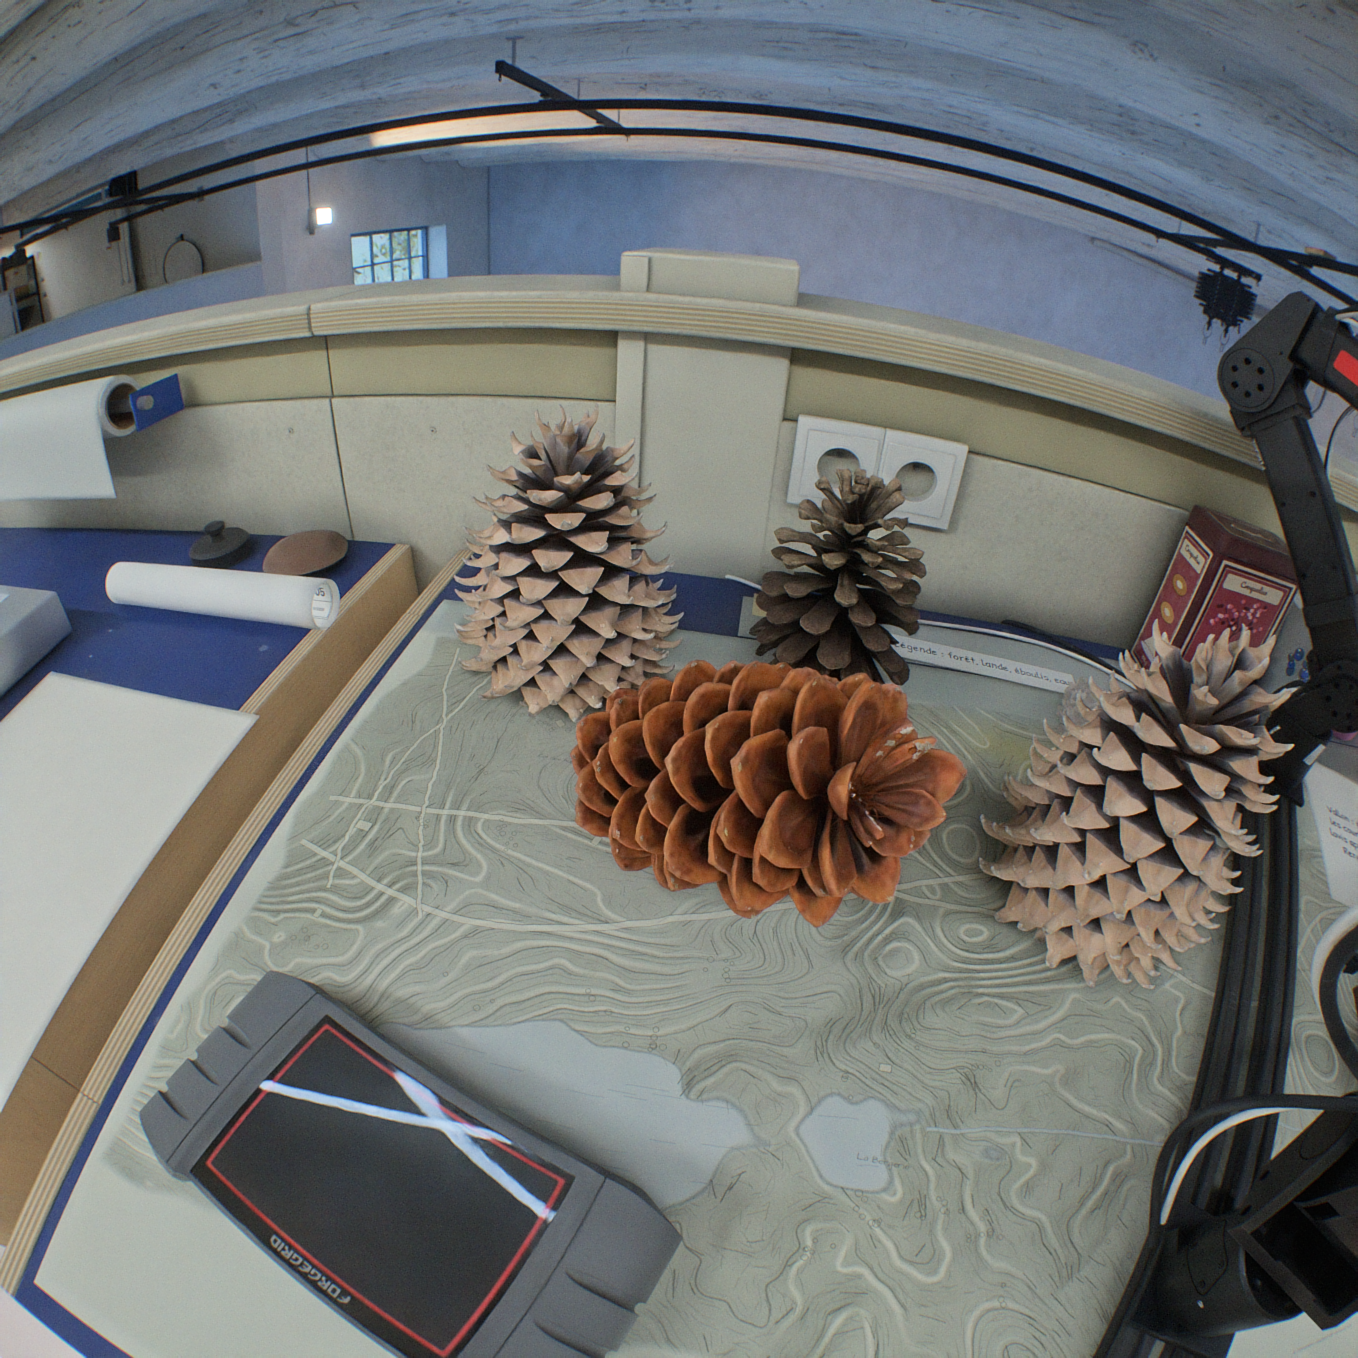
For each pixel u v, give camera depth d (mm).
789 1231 236
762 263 480
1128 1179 234
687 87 3072
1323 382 311
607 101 2256
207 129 2616
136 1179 212
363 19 1554
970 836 421
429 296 520
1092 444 515
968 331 526
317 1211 200
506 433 614
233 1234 206
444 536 698
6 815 369
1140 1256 198
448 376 590
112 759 428
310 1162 216
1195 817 265
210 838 438
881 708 251
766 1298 212
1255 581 453
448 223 7013
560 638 447
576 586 430
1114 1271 198
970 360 478
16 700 471
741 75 2438
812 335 495
